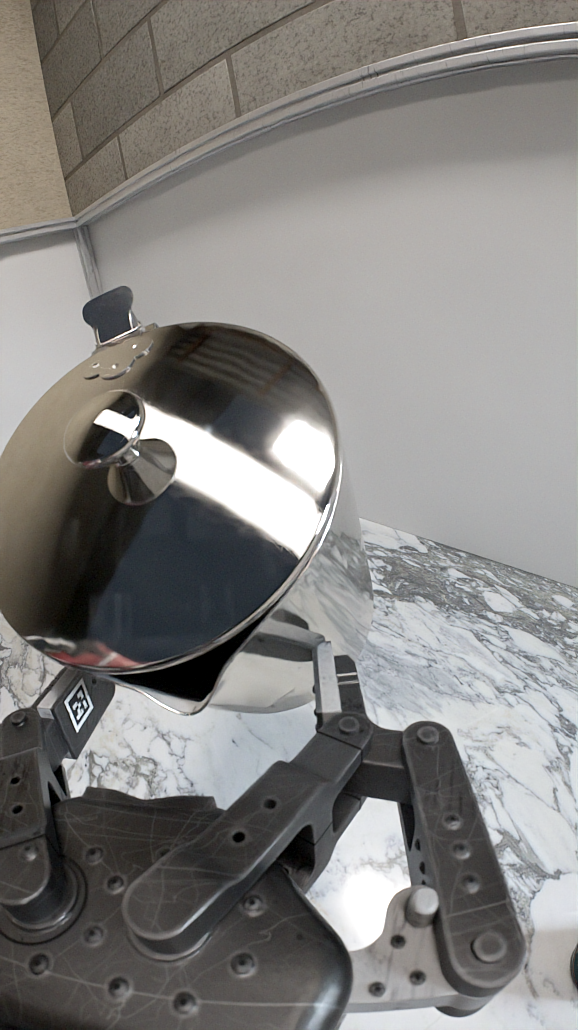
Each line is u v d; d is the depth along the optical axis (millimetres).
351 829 332
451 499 616
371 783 84
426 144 364
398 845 309
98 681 132
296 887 54
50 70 712
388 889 275
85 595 88
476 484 572
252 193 551
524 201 336
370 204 454
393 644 520
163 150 673
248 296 674
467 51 256
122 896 51
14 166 820
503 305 419
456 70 282
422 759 75
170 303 817
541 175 308
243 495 91
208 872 50
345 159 435
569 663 429
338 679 115
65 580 91
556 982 163
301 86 446
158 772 411
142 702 498
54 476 106
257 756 417
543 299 383
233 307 711
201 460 97
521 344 429
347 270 531
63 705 108
